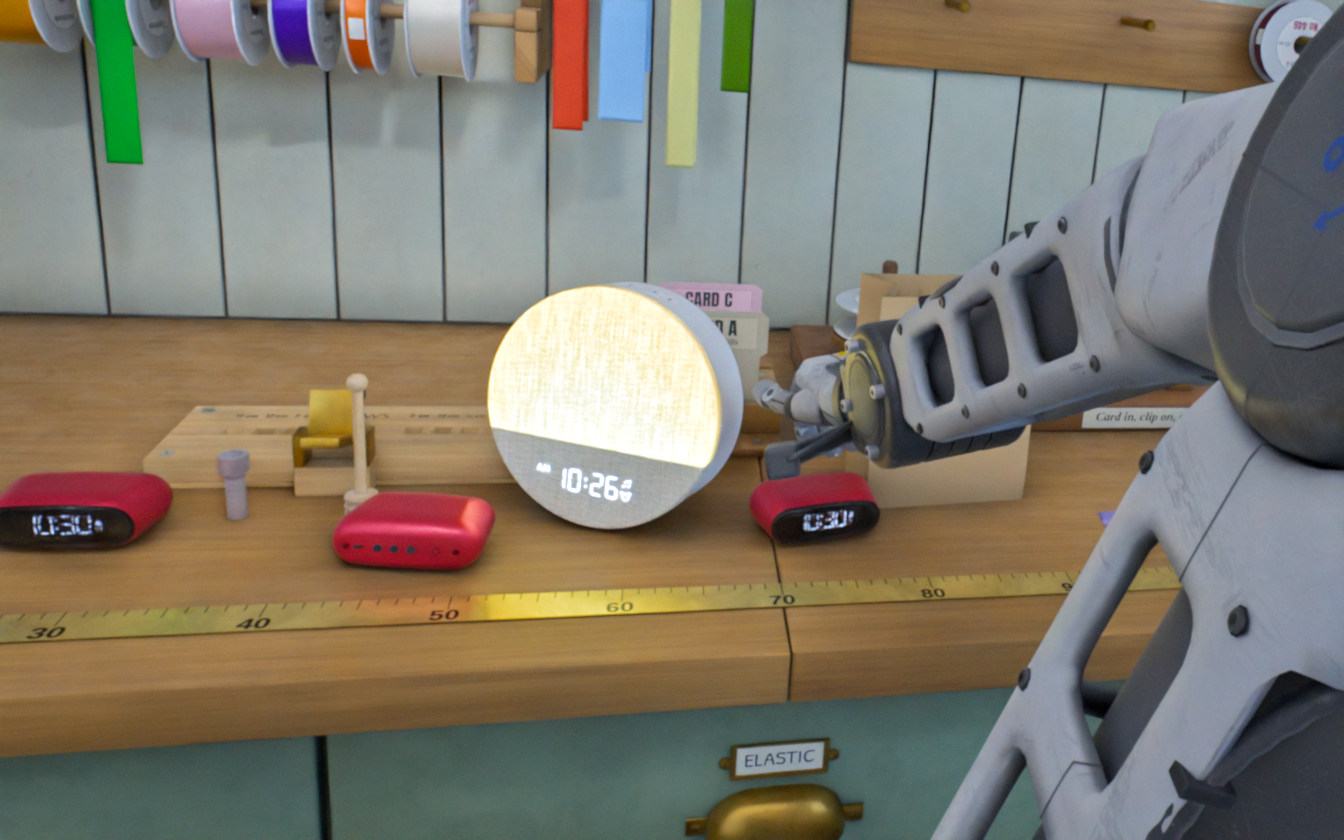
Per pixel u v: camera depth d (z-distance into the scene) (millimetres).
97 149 1059
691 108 1044
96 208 1074
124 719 602
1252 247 239
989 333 484
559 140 1161
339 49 1009
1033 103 1278
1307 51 254
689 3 1018
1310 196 223
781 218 1242
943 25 1220
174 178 1082
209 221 1100
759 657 690
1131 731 255
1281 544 210
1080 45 1265
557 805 706
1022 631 744
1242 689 210
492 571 745
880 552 823
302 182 1111
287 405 953
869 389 586
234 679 617
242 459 761
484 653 662
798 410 742
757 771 735
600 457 799
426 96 1118
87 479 731
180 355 1030
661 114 1179
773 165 1224
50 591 674
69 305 1090
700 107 1187
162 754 634
